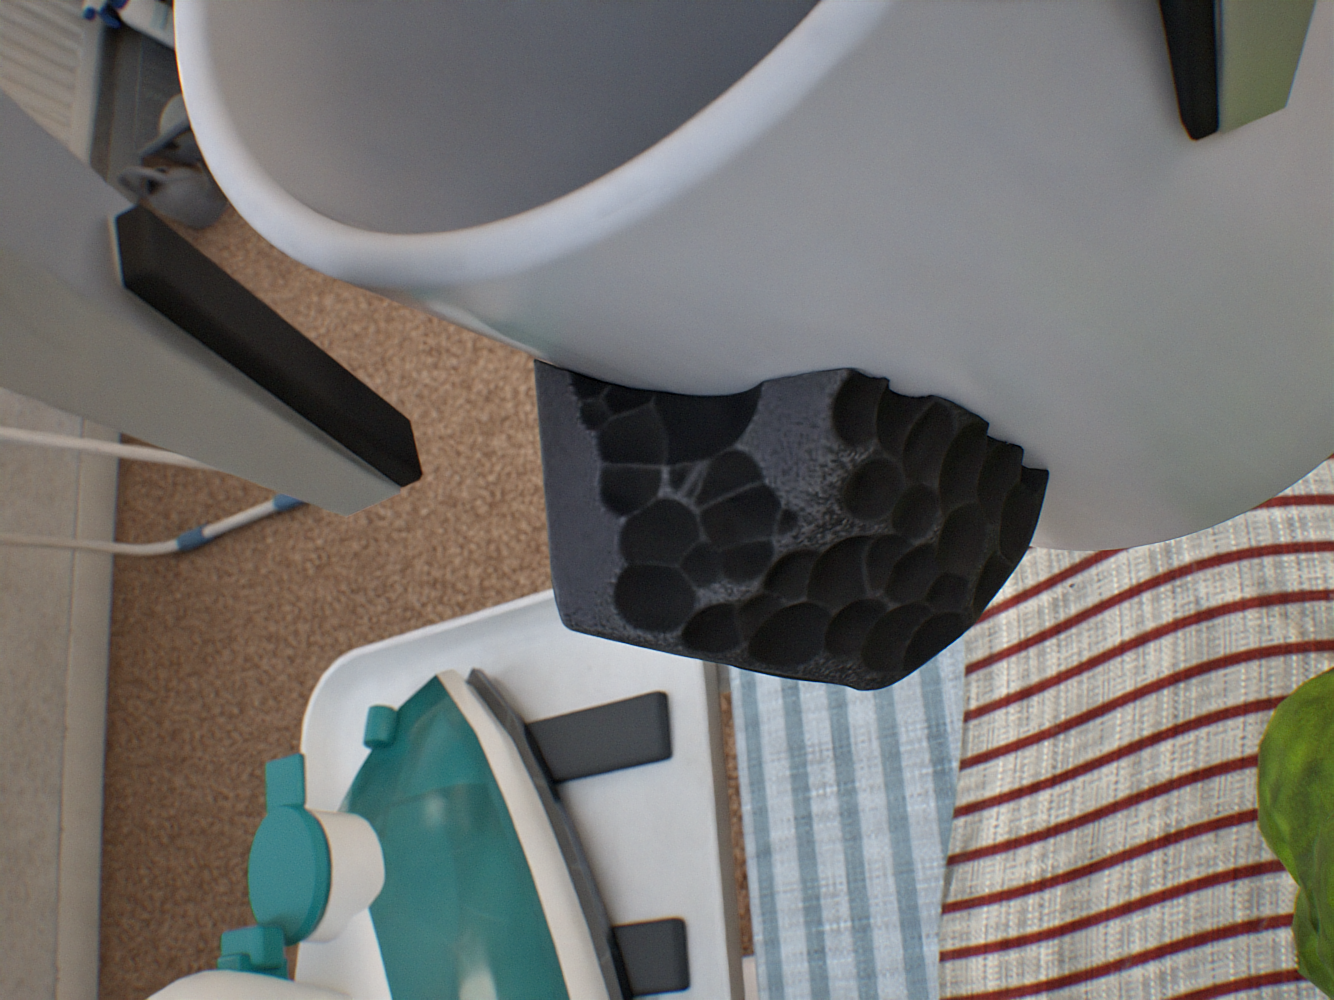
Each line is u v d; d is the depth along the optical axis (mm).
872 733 410
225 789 1941
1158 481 141
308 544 1963
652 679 491
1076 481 137
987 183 92
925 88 83
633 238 87
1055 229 99
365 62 134
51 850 2022
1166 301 112
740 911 1438
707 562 112
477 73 147
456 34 145
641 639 115
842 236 91
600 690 503
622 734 485
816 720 422
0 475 2126
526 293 93
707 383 110
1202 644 361
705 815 465
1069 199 97
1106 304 109
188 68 116
